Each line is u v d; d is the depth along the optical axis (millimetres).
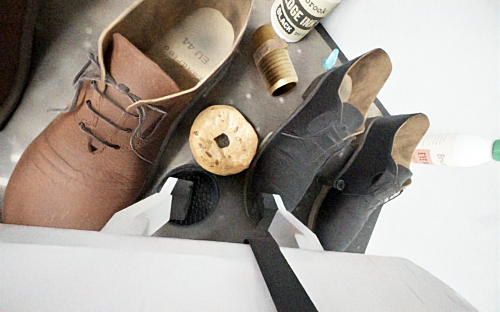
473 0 187
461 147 260
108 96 106
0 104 135
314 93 239
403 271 70
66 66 155
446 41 227
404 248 348
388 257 77
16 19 127
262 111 237
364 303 53
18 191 122
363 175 257
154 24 139
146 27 134
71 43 155
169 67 164
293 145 201
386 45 268
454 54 234
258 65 210
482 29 201
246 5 139
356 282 59
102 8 163
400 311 55
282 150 205
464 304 62
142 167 152
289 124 228
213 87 207
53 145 121
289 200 206
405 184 242
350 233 250
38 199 123
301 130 202
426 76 276
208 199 198
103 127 118
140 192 177
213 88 209
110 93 106
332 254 69
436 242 317
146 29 136
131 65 103
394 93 332
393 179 230
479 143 250
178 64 165
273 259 56
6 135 141
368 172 254
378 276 64
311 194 279
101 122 116
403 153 274
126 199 153
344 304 51
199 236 208
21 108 144
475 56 225
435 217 336
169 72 165
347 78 260
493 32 199
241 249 59
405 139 280
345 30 280
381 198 245
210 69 174
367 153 269
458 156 264
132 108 109
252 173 219
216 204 202
